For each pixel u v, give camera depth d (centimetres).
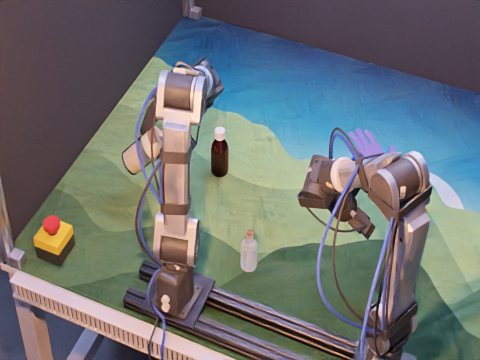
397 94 225.3
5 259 174.6
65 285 172.1
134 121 213.0
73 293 170.8
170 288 158.3
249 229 172.1
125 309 167.9
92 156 202.4
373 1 224.9
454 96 225.4
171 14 241.7
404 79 230.6
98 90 205.2
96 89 204.0
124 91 220.8
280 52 238.6
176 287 157.5
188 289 162.5
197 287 167.4
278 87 225.9
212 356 160.5
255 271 176.6
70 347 250.3
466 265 179.7
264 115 216.6
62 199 191.0
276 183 197.3
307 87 226.3
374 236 185.3
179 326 163.7
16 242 180.6
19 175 176.6
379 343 142.6
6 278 269.5
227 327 161.4
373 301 171.5
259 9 241.9
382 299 134.5
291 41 243.0
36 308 186.1
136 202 191.0
